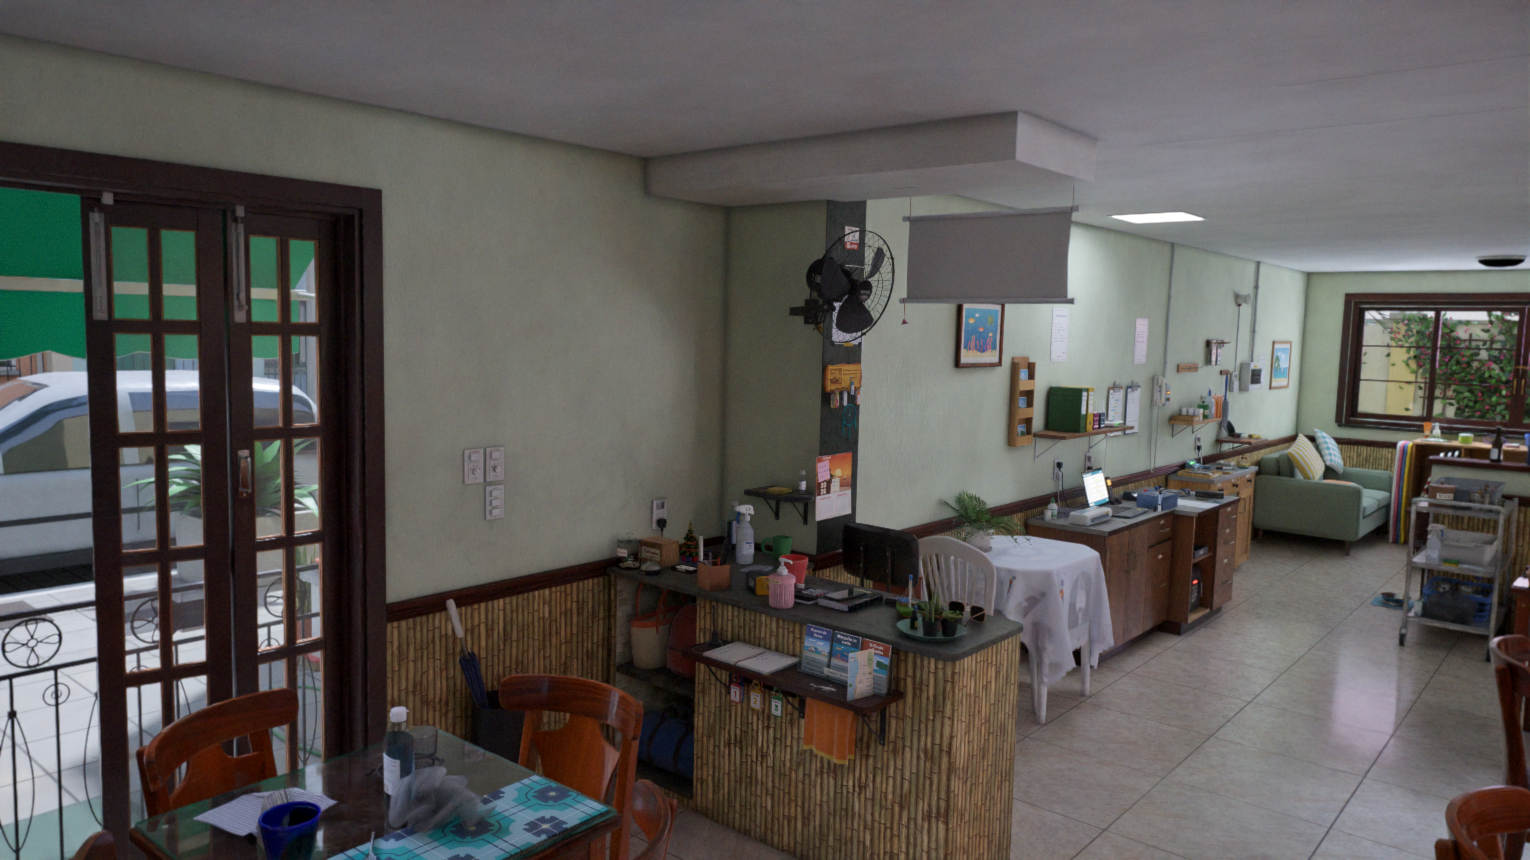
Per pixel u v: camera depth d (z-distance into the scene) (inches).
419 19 88.41
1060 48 92.42
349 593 130.27
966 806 125.26
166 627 117.15
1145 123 124.25
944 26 86.58
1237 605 273.50
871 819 129.17
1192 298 297.61
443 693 139.00
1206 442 317.71
